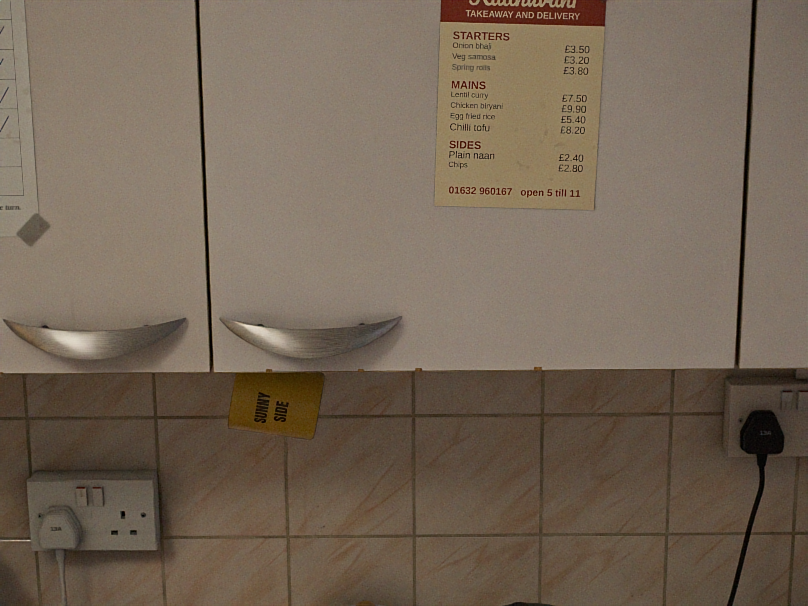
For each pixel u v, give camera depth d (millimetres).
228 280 1423
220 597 1845
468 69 1374
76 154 1394
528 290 1426
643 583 1840
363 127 1388
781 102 1382
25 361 1443
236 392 1642
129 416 1789
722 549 1829
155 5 1361
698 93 1380
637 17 1363
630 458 1800
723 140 1391
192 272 1422
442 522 1821
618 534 1825
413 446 1797
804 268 1420
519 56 1371
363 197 1404
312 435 1666
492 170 1397
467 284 1424
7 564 1834
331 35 1368
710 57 1372
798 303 1429
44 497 1772
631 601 1846
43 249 1416
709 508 1816
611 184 1401
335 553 1831
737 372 1774
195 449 1798
